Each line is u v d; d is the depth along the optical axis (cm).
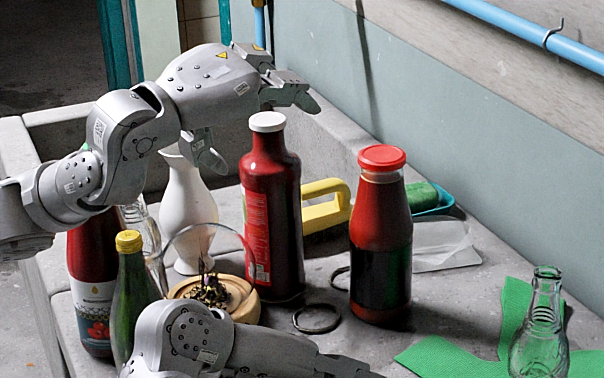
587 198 112.3
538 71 116.4
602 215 110.3
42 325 152.9
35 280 143.5
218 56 84.0
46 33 487.3
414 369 105.3
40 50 462.7
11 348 244.5
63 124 176.1
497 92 125.9
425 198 135.3
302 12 183.0
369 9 156.3
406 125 152.2
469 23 128.7
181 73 82.3
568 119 112.9
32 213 85.0
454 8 131.5
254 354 76.0
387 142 160.1
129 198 81.7
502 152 127.4
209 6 348.6
